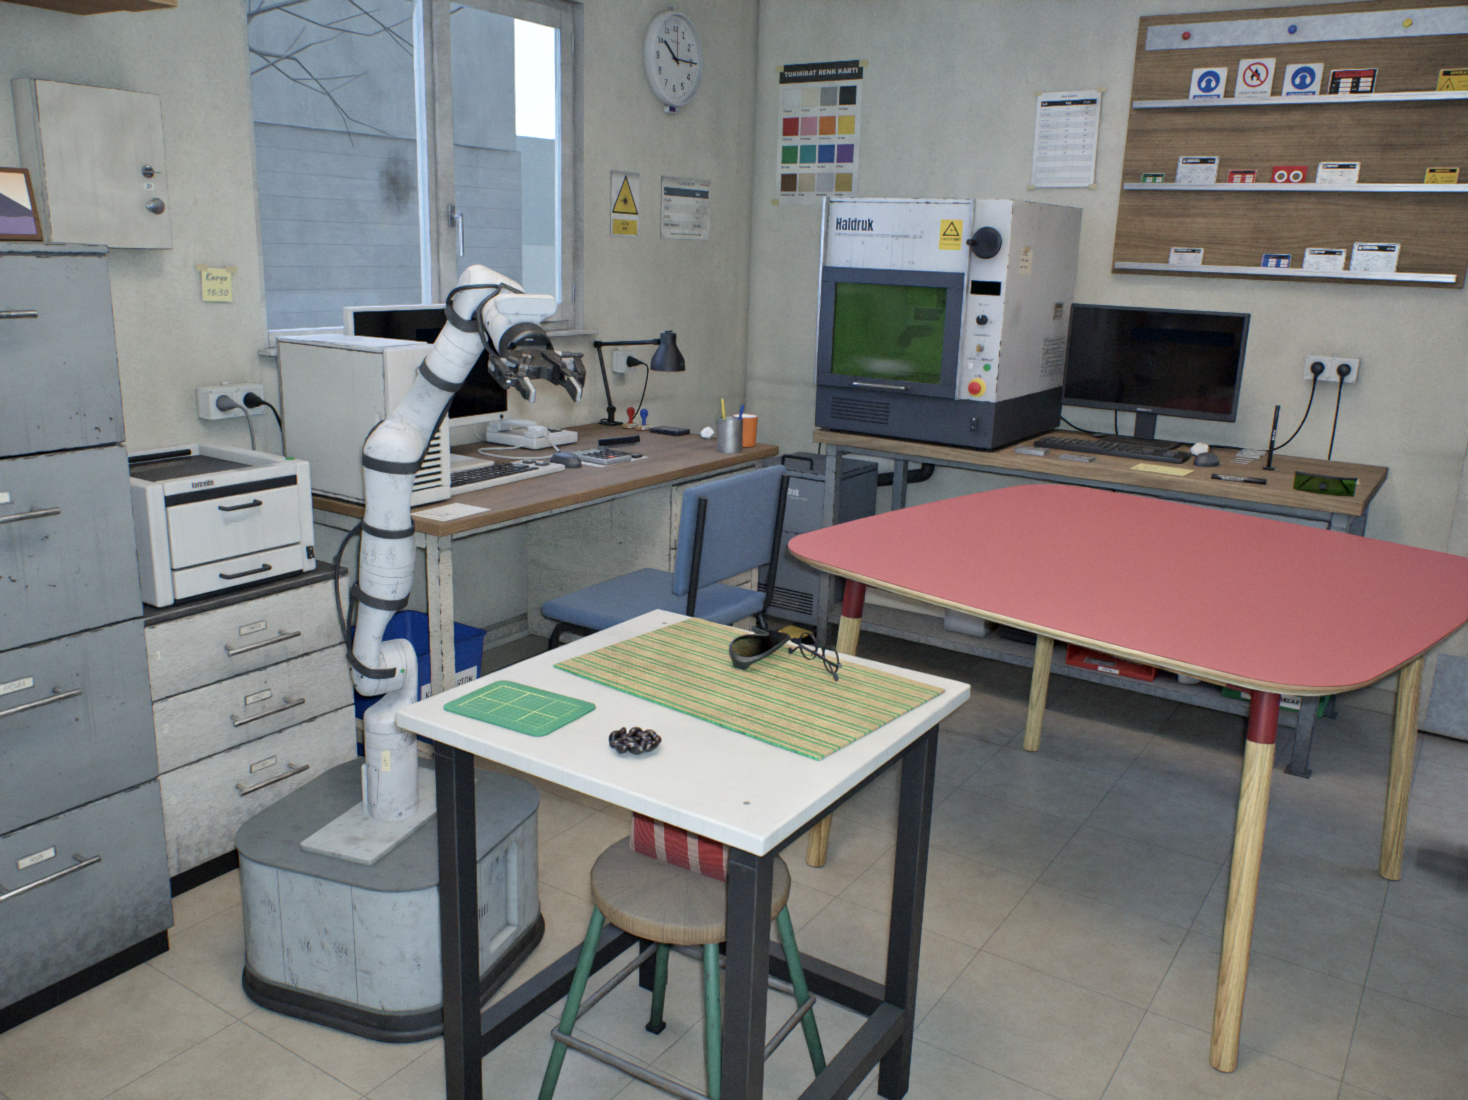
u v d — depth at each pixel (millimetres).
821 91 4329
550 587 3653
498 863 2191
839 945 2373
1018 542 2586
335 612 2646
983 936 2422
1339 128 3445
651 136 4006
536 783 3026
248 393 2832
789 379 4645
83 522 1969
